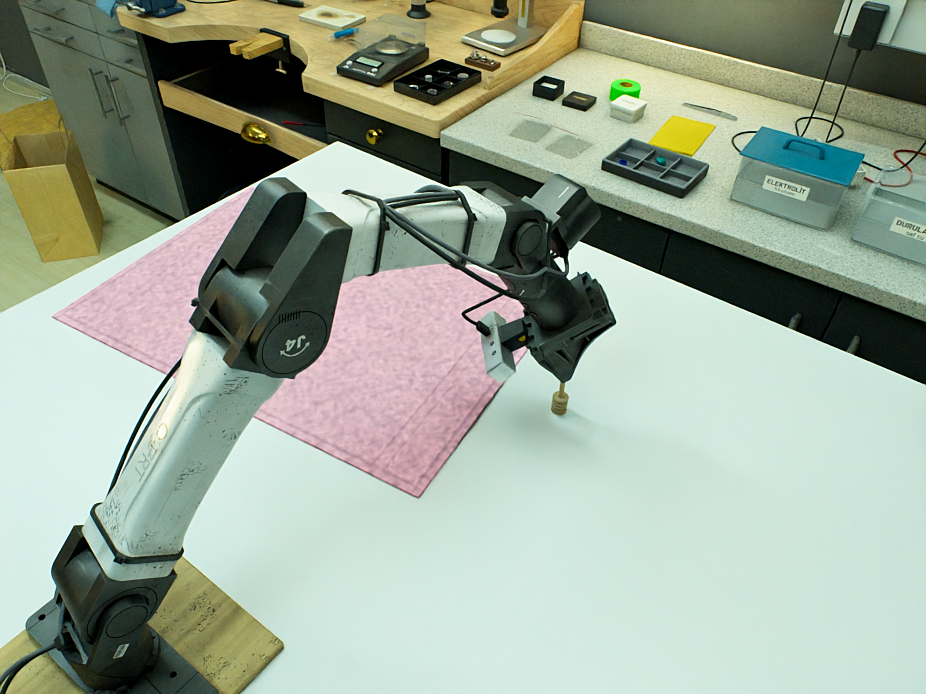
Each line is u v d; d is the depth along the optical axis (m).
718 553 0.776
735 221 1.205
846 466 0.869
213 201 2.266
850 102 1.493
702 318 1.067
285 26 1.758
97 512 0.574
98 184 2.928
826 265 1.120
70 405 0.903
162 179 2.520
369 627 0.703
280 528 0.782
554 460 0.862
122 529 0.554
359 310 1.050
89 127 2.619
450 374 0.958
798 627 0.717
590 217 0.754
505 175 1.408
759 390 0.960
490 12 1.669
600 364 0.988
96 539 0.568
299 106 1.957
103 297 1.054
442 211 0.609
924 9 1.215
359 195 0.568
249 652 0.671
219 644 0.676
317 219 0.511
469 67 1.605
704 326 1.054
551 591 0.737
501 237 0.659
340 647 0.688
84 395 0.916
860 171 1.266
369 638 0.695
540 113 1.488
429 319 1.040
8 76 3.600
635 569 0.758
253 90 2.024
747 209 1.235
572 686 0.667
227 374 0.527
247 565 0.748
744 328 1.053
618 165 1.293
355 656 0.682
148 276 1.093
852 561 0.774
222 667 0.660
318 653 0.683
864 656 0.697
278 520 0.789
